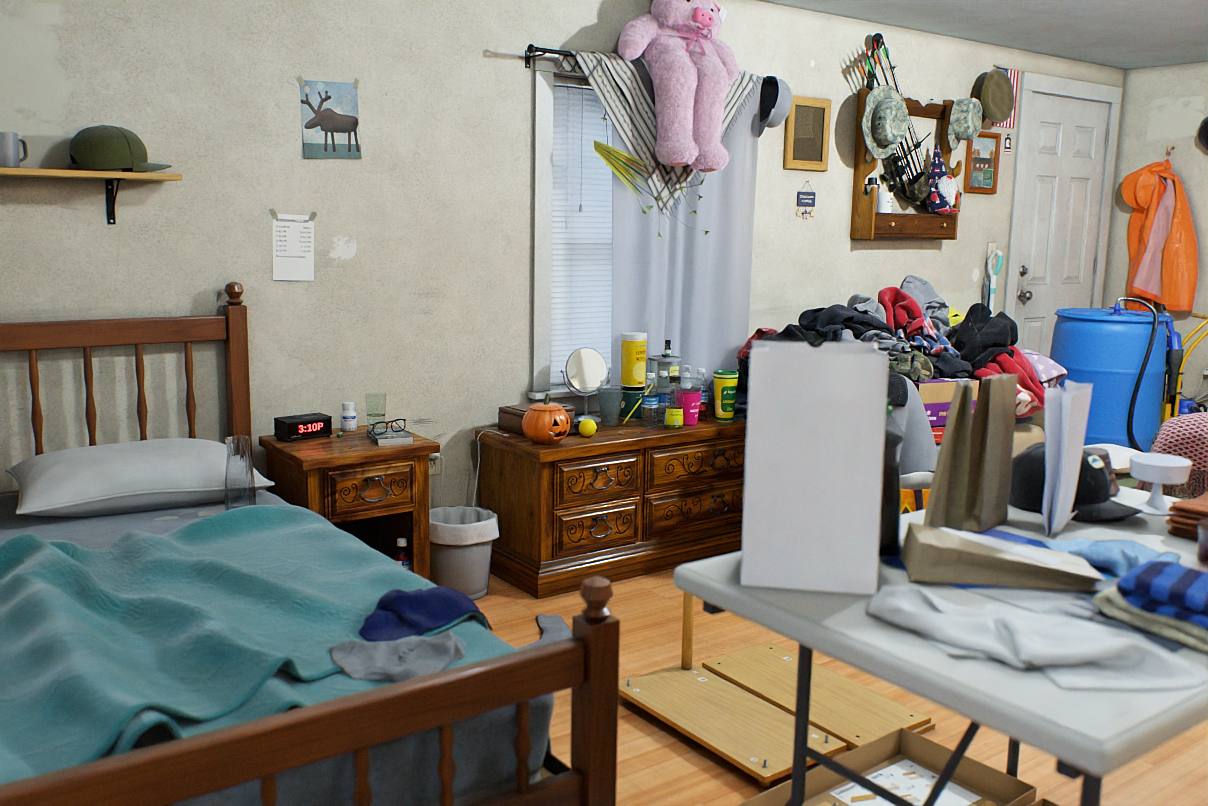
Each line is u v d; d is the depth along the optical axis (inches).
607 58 156.44
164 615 80.12
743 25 177.98
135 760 55.48
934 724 109.85
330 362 143.66
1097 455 89.78
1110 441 197.29
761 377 64.17
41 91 118.98
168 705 66.49
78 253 123.57
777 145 186.49
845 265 201.29
